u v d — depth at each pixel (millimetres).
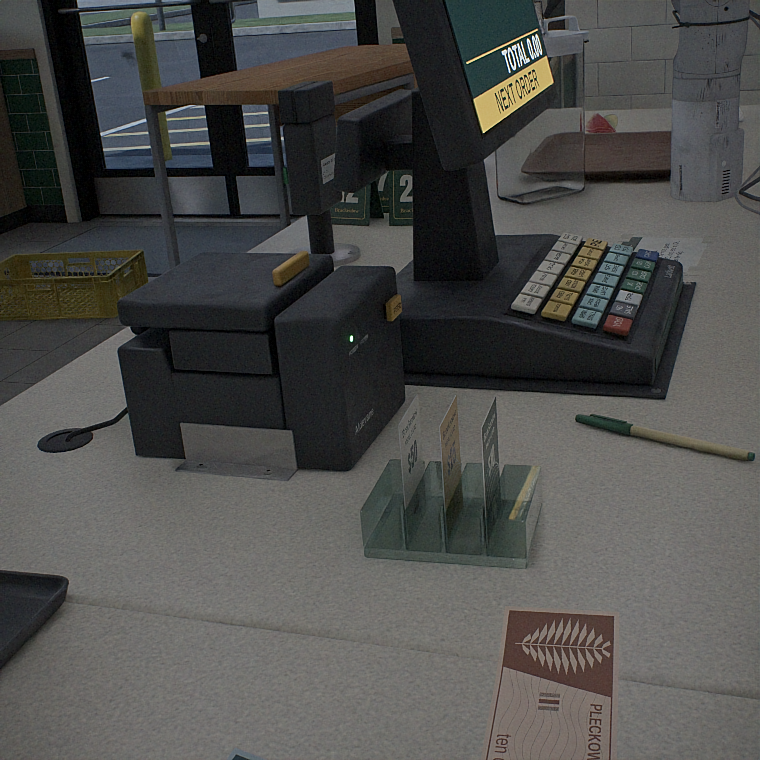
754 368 989
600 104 3414
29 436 980
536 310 997
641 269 1133
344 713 590
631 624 644
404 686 607
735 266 1280
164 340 891
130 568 751
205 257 970
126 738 586
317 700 602
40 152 5992
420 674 616
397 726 577
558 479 821
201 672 635
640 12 3278
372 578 713
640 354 954
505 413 942
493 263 1132
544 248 1186
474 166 1085
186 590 719
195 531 792
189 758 567
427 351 1020
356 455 865
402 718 583
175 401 886
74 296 4710
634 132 2036
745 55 3227
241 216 5878
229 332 846
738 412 905
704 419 898
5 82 5901
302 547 758
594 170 1751
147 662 648
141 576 740
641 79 3347
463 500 802
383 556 738
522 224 1547
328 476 857
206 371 873
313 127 1360
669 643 624
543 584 691
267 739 576
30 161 6035
